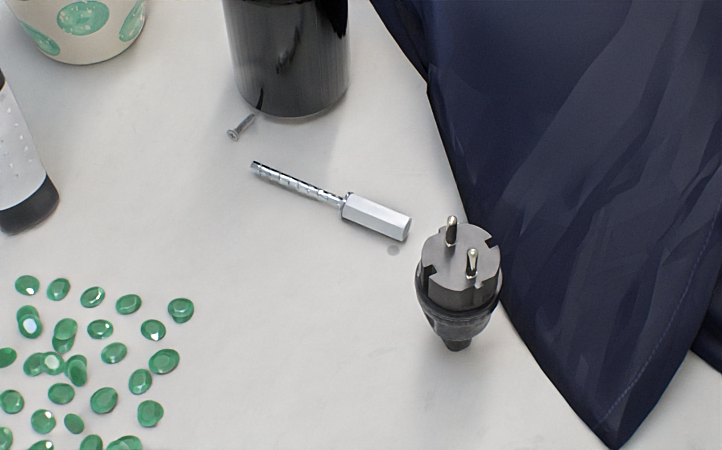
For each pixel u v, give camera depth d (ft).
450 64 2.315
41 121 2.469
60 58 2.519
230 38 2.327
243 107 2.474
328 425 2.141
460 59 2.299
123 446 2.116
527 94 2.239
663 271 2.120
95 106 2.484
